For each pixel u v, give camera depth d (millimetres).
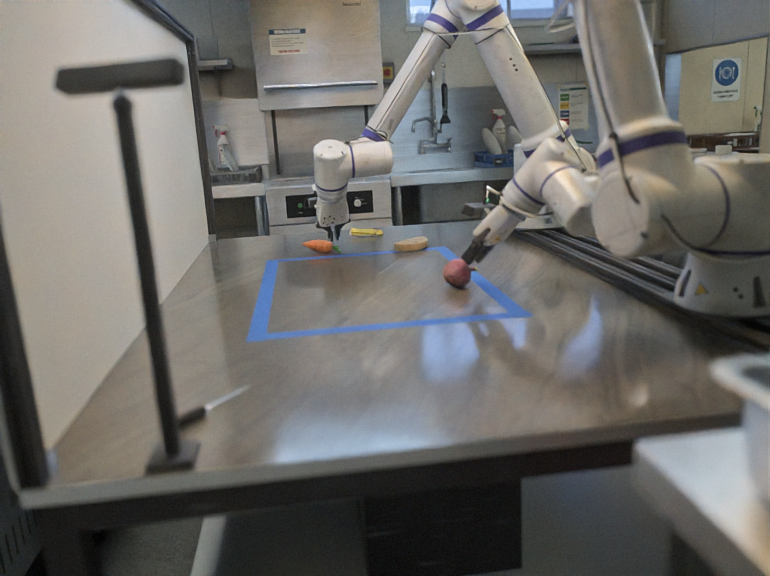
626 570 1430
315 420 974
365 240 2444
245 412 1015
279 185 3808
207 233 2594
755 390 481
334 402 1033
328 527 1643
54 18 1090
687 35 4218
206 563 1532
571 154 1494
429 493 1381
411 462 881
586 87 4538
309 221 3812
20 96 928
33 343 902
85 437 961
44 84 1021
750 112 4726
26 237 908
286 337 1366
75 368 1051
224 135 4274
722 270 1235
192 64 2472
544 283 1682
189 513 868
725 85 4657
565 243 2094
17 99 917
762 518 498
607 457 929
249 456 878
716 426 928
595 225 1243
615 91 1192
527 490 1755
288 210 3780
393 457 876
